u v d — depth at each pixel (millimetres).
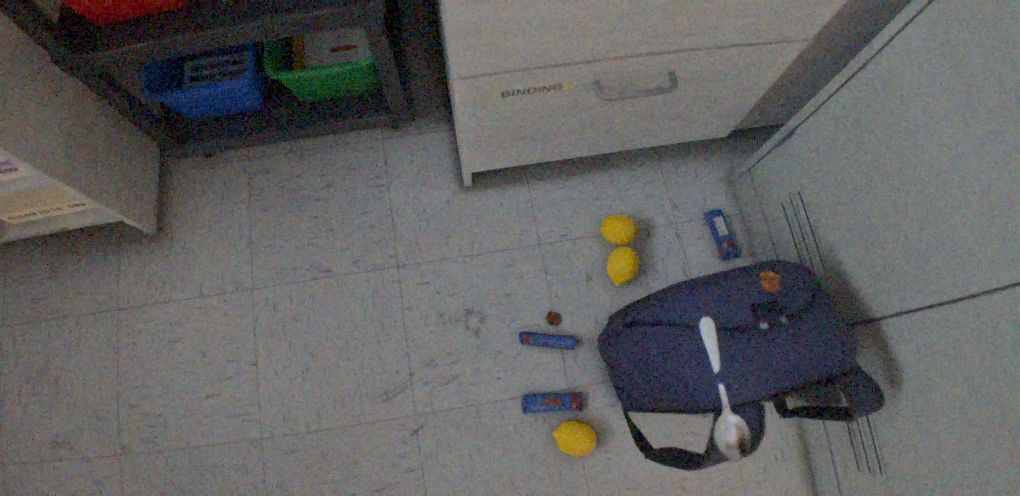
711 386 649
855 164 777
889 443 772
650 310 748
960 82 566
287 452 984
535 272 1100
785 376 633
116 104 843
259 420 1000
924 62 613
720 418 637
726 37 730
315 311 1064
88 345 1028
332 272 1088
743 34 728
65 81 847
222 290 1071
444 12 621
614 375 920
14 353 1015
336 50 1047
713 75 828
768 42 765
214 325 1050
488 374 1038
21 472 945
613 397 1031
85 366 1015
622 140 1011
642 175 1170
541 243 1118
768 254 1065
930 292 664
